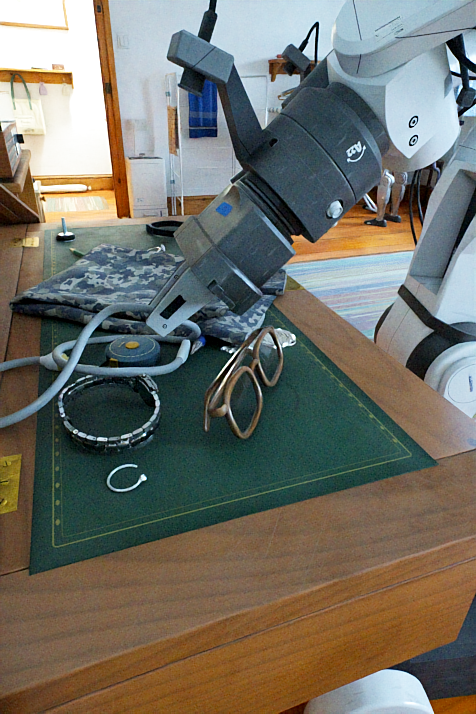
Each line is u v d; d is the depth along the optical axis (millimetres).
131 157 3587
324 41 3822
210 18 290
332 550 237
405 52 287
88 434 311
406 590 249
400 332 699
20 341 425
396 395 361
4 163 987
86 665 189
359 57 295
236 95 304
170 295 363
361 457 297
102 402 344
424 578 250
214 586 219
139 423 323
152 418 299
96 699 200
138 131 3675
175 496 265
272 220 332
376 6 292
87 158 4848
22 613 207
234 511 257
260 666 235
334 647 253
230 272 314
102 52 3354
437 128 343
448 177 652
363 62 296
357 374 386
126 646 195
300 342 433
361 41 289
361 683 694
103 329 448
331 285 2653
